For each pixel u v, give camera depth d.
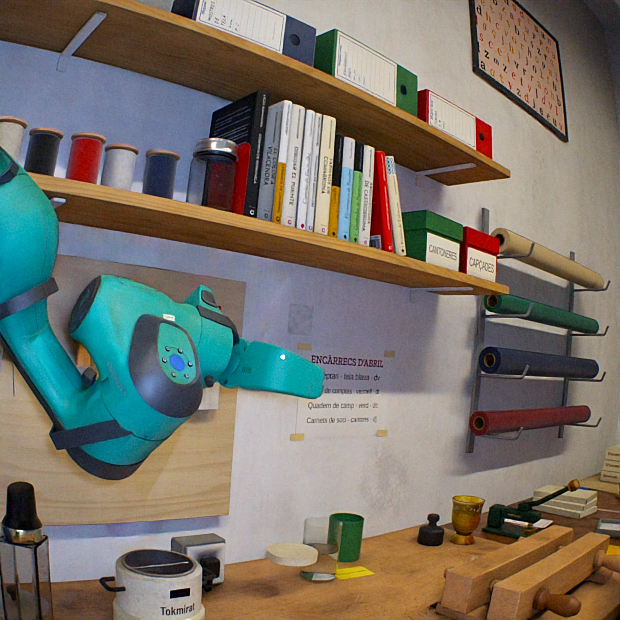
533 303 1.803
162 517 1.091
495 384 1.869
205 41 0.904
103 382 0.559
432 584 1.145
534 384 2.055
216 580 1.062
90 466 0.585
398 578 1.181
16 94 0.893
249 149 0.971
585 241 2.364
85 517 0.987
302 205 1.043
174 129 1.110
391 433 1.541
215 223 0.920
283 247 1.100
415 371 1.594
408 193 1.559
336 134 1.092
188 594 0.795
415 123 1.220
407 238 1.305
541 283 2.069
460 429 1.748
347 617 0.969
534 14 2.143
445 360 1.681
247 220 0.952
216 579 1.062
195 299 0.712
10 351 0.586
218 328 0.669
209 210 0.906
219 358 0.662
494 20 1.877
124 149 0.906
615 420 2.720
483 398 1.824
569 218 2.248
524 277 1.979
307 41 1.032
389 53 1.508
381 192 1.173
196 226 0.954
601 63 2.690
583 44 2.522
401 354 1.554
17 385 0.908
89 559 1.017
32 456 0.924
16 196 0.528
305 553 1.047
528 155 2.013
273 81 1.063
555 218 2.154
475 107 1.781
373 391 1.488
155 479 1.081
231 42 0.913
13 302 0.551
